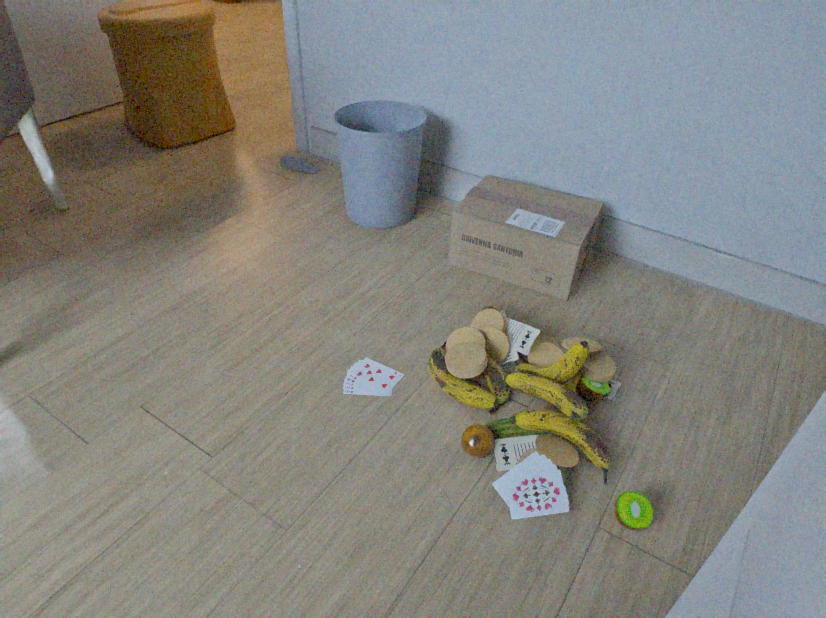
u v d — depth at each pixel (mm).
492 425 957
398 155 1375
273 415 1001
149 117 1836
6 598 735
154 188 1655
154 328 1171
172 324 1183
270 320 1203
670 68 1166
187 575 772
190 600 746
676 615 431
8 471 890
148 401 1016
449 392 1030
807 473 234
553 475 883
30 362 1082
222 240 1443
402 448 954
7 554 783
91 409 997
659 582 783
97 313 1204
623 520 825
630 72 1214
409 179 1444
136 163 1785
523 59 1330
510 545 823
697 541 833
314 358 1117
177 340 1145
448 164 1603
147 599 744
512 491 874
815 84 1040
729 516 867
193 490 877
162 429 968
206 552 799
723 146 1186
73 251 1386
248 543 813
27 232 1450
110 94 2160
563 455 915
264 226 1502
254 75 2522
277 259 1382
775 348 1179
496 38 1339
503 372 1055
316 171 1760
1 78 1181
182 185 1674
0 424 962
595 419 1015
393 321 1212
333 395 1042
